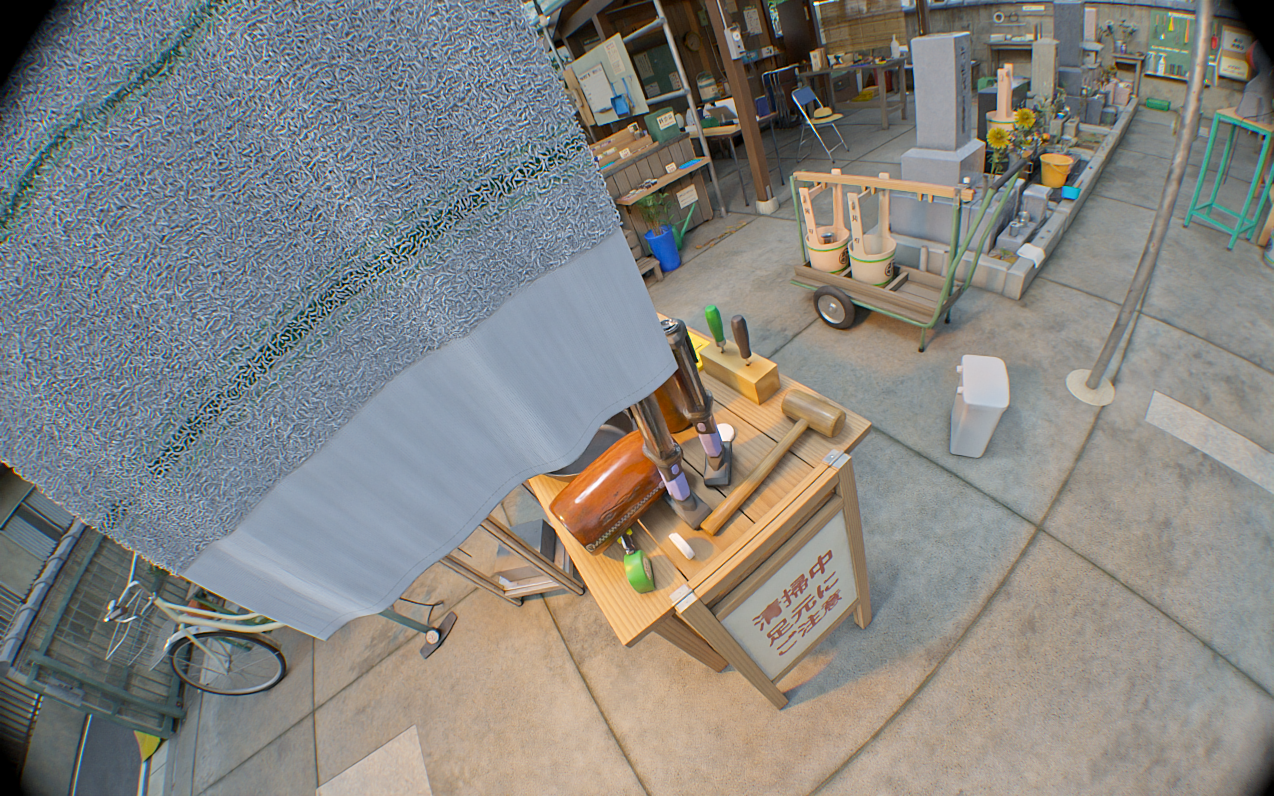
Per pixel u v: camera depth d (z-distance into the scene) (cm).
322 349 15.7
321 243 14.0
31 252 6.4
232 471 14.9
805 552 70.9
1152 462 93.3
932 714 85.5
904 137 363.3
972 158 169.0
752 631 73.4
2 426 7.4
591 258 20.2
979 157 172.8
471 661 148.6
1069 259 166.6
